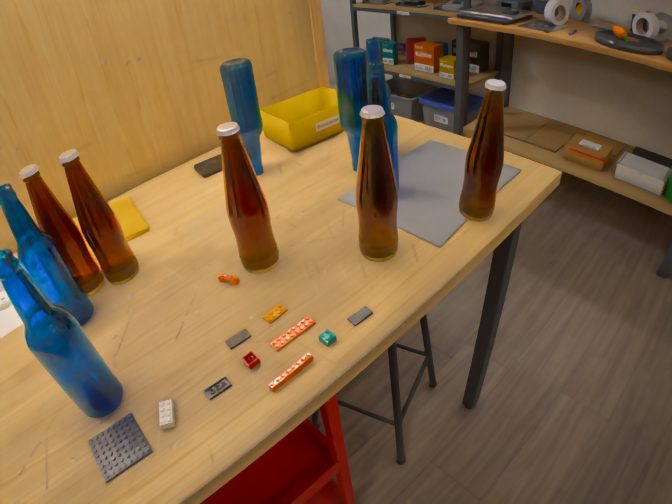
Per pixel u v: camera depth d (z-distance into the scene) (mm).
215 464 420
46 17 648
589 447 1151
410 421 1323
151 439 446
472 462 1187
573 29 1610
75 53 716
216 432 450
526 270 1786
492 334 1081
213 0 859
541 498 1063
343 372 499
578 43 1447
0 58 622
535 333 1525
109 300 635
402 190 782
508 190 754
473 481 1140
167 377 513
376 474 1199
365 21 3010
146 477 410
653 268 1689
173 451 434
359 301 584
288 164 911
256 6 935
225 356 533
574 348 1445
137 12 762
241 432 448
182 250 715
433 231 680
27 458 426
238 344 545
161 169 956
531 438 1214
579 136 1912
